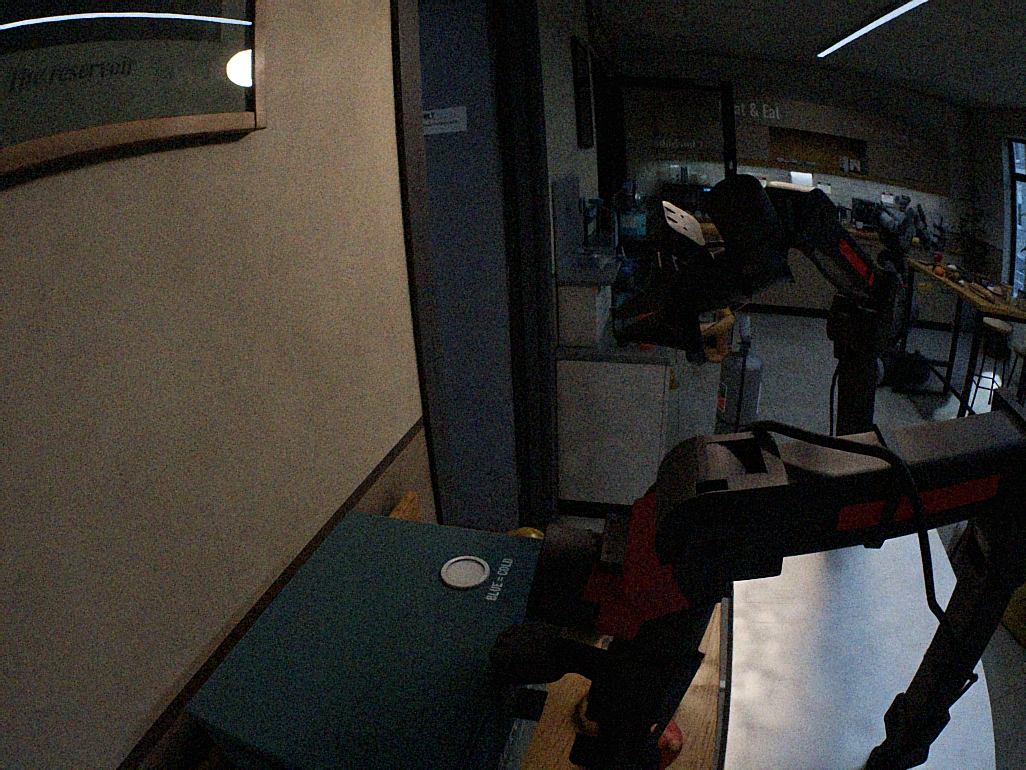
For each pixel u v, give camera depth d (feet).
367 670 1.204
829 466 0.834
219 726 0.980
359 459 2.608
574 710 1.824
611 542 1.013
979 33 4.982
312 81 1.951
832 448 0.832
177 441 1.494
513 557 1.603
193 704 1.027
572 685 1.944
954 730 1.161
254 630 1.307
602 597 0.979
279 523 2.008
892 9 6.123
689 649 0.986
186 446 1.533
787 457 0.897
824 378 11.633
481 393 6.833
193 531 1.549
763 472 0.891
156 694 1.267
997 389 0.824
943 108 12.749
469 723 1.056
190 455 1.550
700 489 0.879
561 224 6.773
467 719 1.067
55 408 1.035
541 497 7.264
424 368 3.195
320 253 2.194
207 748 1.433
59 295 1.026
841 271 1.838
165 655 1.348
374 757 0.958
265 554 1.915
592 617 0.989
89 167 1.046
